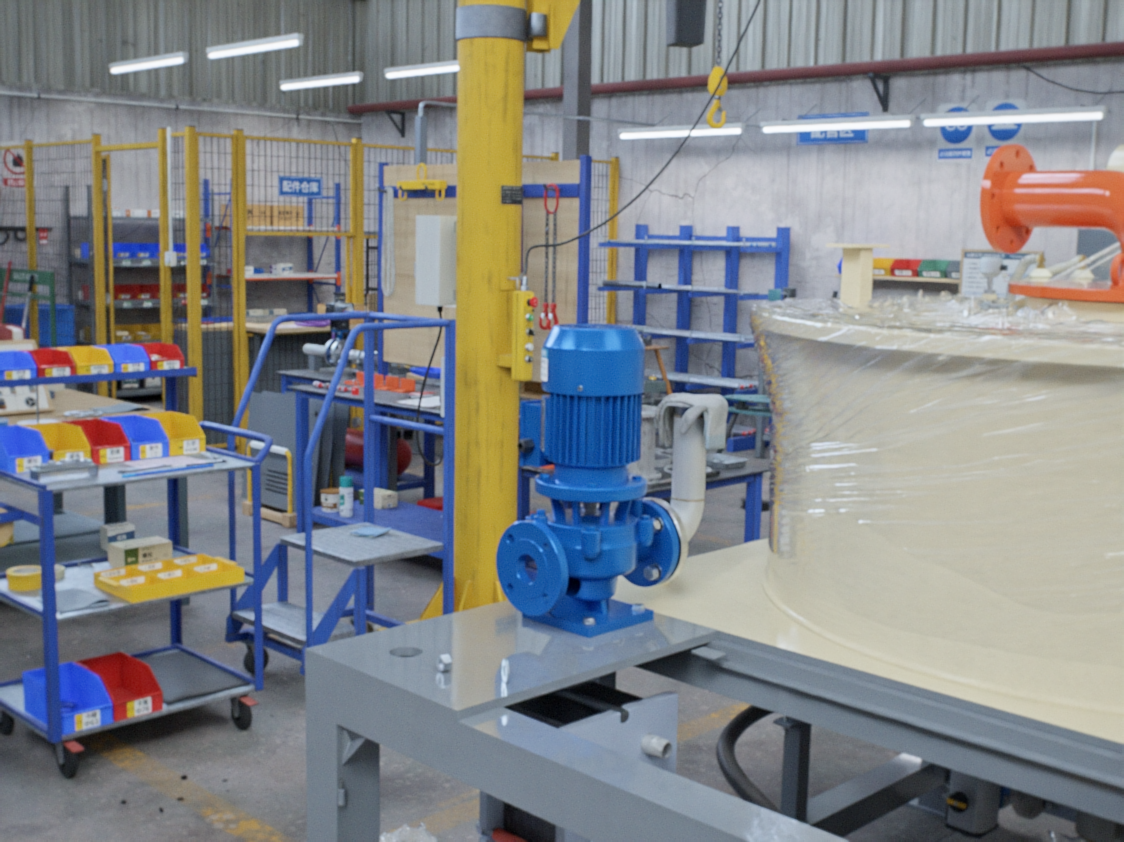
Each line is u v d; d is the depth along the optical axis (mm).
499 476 5129
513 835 2355
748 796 2415
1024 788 1978
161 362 4339
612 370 2309
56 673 3803
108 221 9559
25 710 4027
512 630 2376
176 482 4586
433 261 5151
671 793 1737
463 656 2226
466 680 2108
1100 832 2661
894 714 2106
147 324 12132
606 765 1824
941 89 9163
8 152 11281
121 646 5118
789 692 2270
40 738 4188
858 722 2177
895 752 4219
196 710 4464
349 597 4545
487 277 5010
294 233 9169
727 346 10502
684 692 4739
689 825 1669
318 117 13375
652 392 6475
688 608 2536
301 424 6705
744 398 7650
